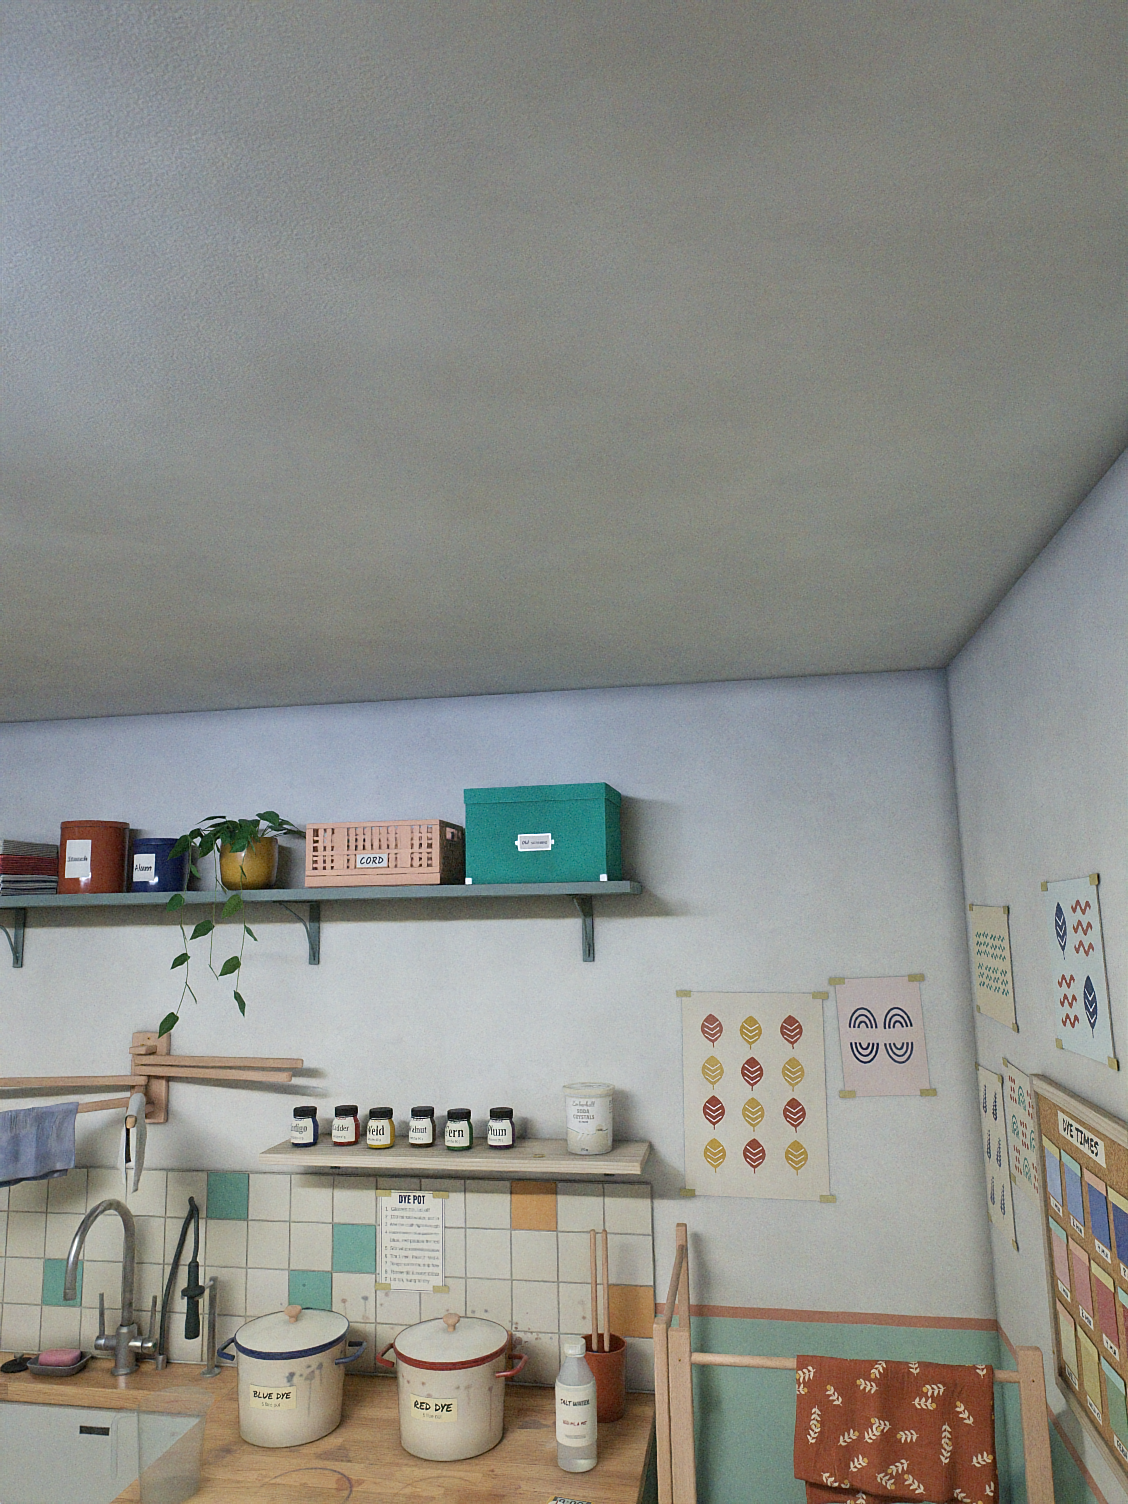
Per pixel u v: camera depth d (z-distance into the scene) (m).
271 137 0.682
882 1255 2.097
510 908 2.342
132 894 2.265
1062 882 1.475
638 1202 2.189
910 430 1.118
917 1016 2.148
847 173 0.725
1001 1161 1.927
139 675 2.167
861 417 1.087
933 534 1.432
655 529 1.394
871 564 1.553
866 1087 2.146
